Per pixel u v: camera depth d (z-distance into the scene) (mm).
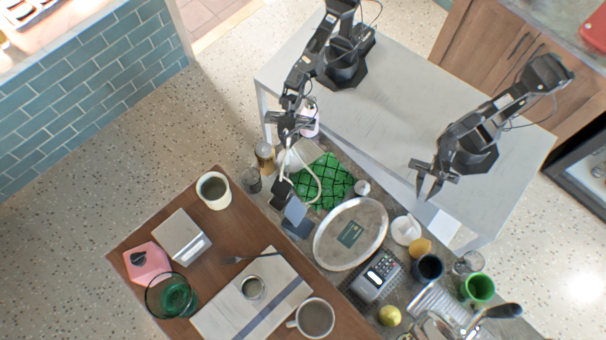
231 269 1233
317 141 1573
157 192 2456
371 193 1502
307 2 2934
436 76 1669
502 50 2032
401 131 1586
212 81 2715
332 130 1589
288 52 1712
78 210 2421
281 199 1411
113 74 2349
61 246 2349
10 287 2273
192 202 1305
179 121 2616
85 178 2489
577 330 2185
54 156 2470
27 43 1655
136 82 2522
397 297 1378
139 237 1268
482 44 2099
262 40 2824
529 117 2183
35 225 2391
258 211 1294
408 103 1628
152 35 2351
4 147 2170
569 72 1178
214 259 1244
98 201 2439
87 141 2572
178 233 1127
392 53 1708
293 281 1217
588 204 2290
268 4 2929
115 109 2558
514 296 2245
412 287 1388
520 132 1583
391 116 1609
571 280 2272
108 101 2468
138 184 2474
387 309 1300
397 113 1613
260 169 1474
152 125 2608
